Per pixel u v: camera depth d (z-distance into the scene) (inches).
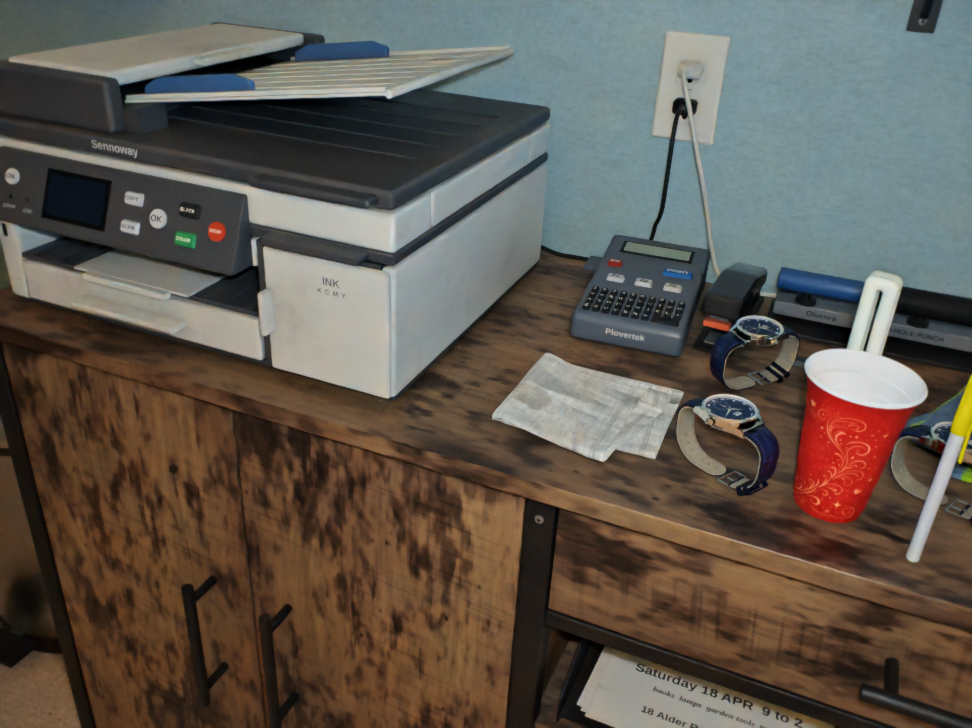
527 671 30.42
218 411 31.20
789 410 30.02
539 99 40.21
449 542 29.36
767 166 37.43
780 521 24.57
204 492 33.50
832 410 22.92
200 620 37.36
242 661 37.41
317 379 29.17
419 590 30.98
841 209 36.98
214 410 31.26
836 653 25.03
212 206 27.59
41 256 32.66
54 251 33.15
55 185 29.73
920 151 34.84
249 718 39.14
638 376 31.63
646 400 29.96
